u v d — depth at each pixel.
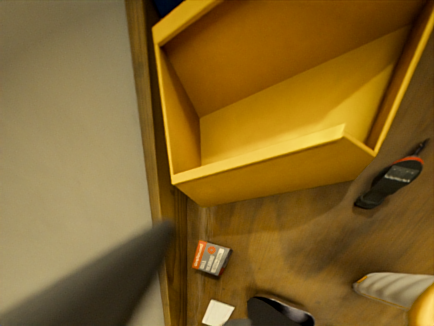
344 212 0.169
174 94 0.133
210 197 0.189
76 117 0.113
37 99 0.095
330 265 0.200
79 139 0.118
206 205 0.214
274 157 0.119
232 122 0.163
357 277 0.196
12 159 0.094
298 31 0.108
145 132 0.149
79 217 0.134
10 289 0.111
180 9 0.099
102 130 0.128
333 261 0.197
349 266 0.193
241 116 0.158
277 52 0.119
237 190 0.173
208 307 0.311
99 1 0.105
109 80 0.122
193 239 0.254
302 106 0.141
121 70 0.127
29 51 0.088
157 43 0.111
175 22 0.102
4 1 0.078
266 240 0.213
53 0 0.089
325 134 0.103
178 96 0.138
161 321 0.306
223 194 0.182
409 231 0.159
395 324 0.208
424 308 0.056
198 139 0.176
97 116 0.123
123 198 0.162
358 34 0.110
